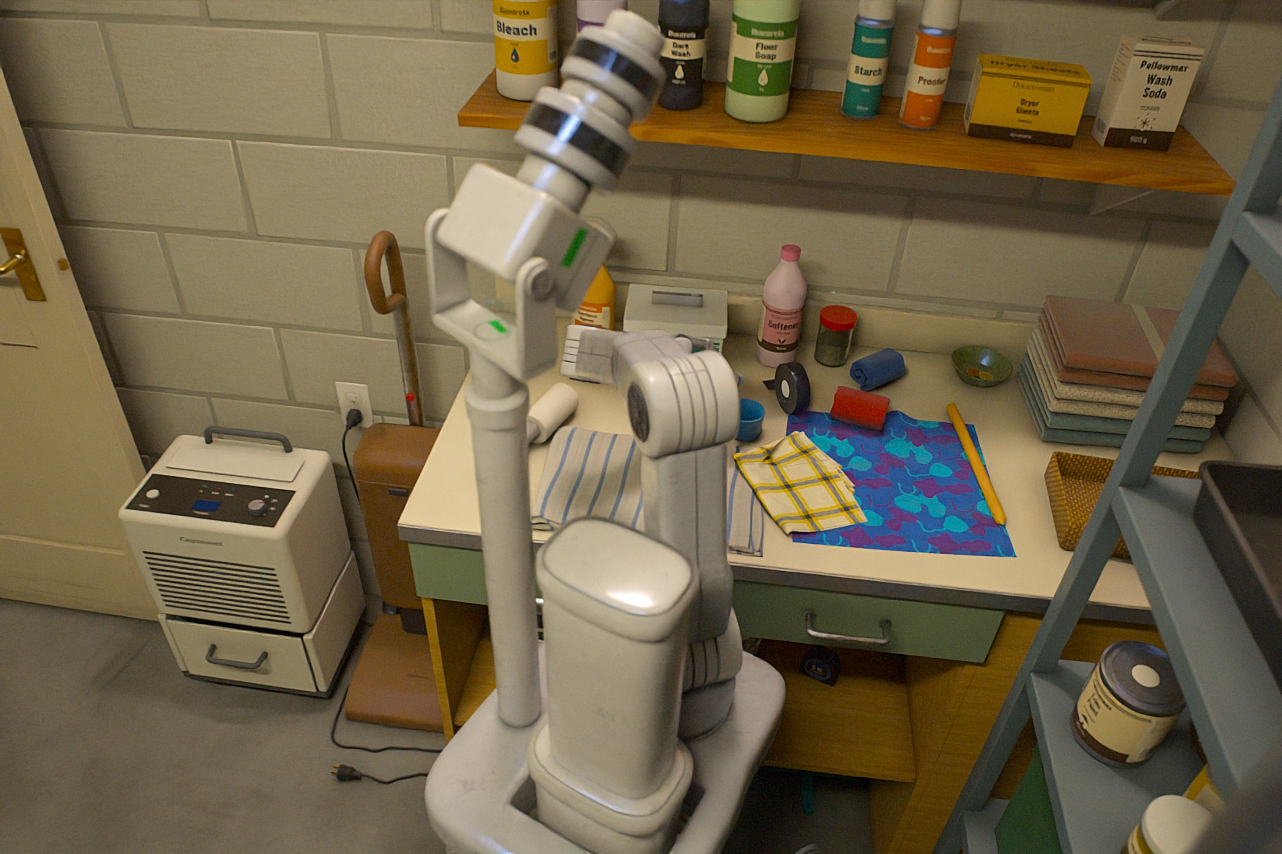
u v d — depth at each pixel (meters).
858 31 1.304
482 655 1.797
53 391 1.861
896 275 1.661
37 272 1.665
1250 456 1.475
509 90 1.371
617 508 1.358
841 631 1.367
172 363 1.988
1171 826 0.979
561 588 0.804
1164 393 0.967
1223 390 1.432
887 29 1.292
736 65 1.306
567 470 1.406
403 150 1.629
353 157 1.646
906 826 1.704
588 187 0.766
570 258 0.757
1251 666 0.850
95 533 2.119
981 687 1.438
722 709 1.104
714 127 1.323
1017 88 1.289
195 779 1.955
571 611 0.813
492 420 0.825
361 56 1.534
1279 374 1.416
